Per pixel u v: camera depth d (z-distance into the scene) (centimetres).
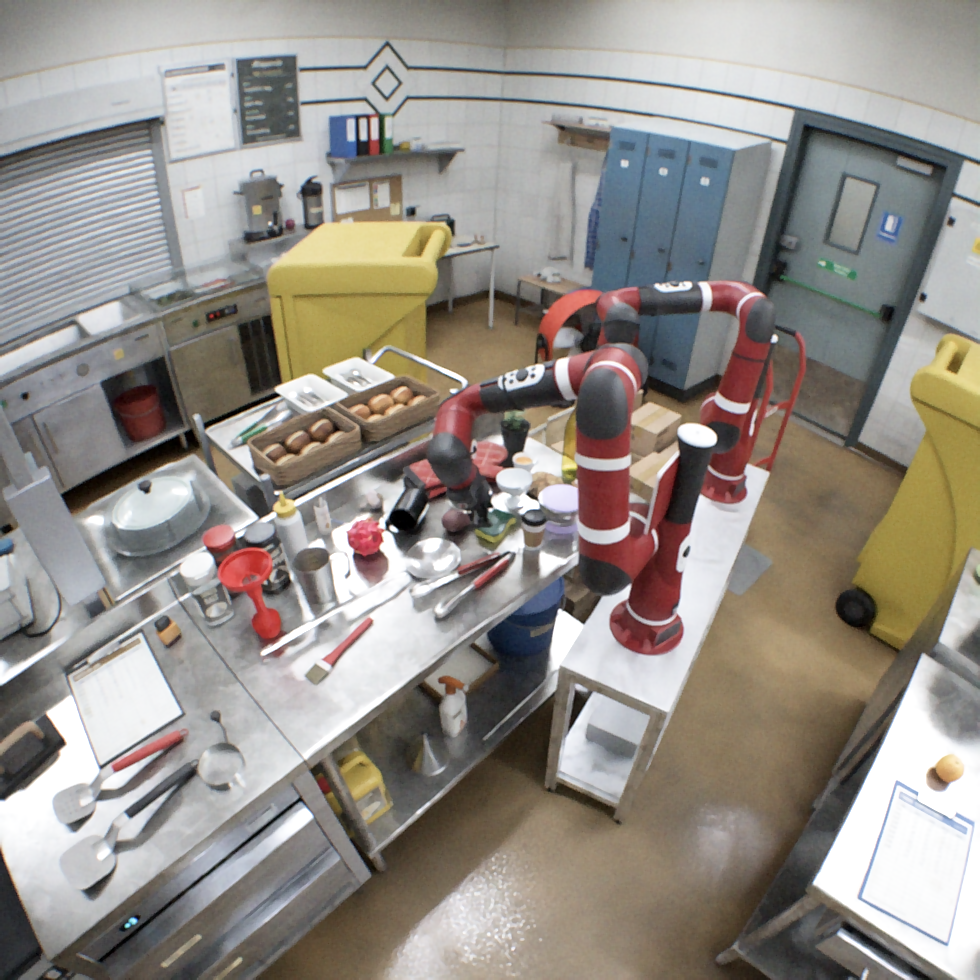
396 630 133.0
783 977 143.7
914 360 343.2
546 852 187.6
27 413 223.6
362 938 159.5
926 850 110.2
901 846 110.7
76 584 108.1
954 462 206.0
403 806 170.2
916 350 338.8
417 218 428.1
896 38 232.9
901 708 137.2
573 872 183.8
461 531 159.1
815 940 151.6
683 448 119.7
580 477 112.2
